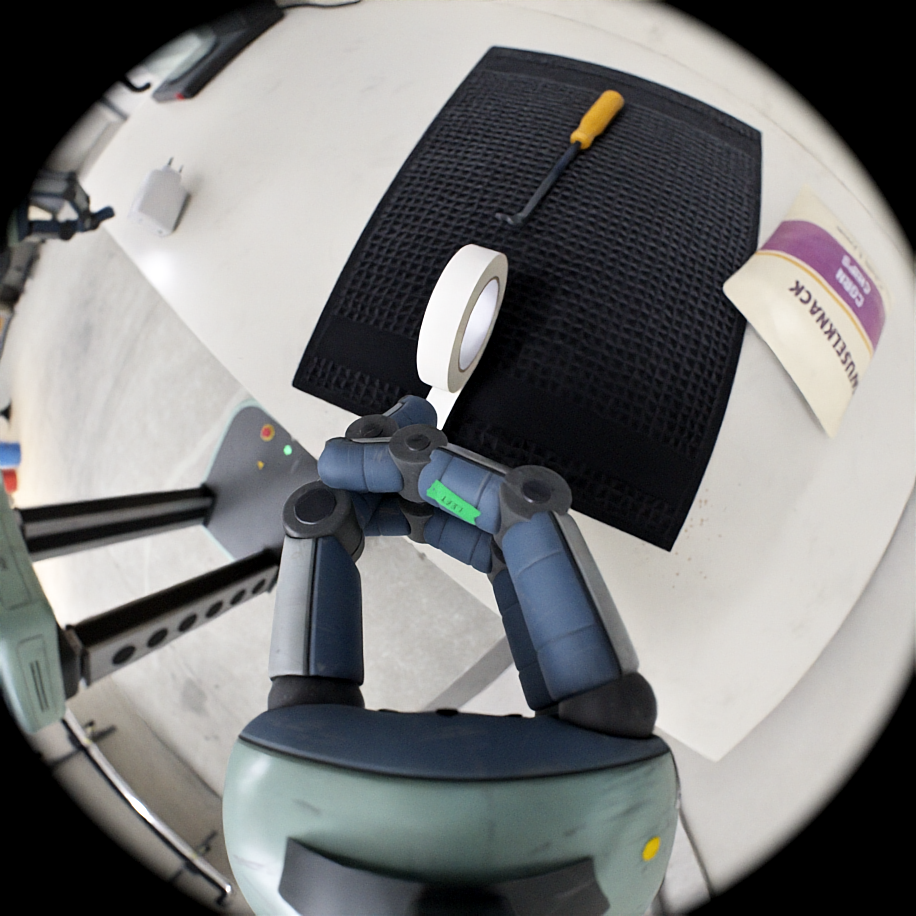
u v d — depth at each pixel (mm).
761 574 199
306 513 86
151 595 559
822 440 185
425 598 1190
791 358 169
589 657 53
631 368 211
